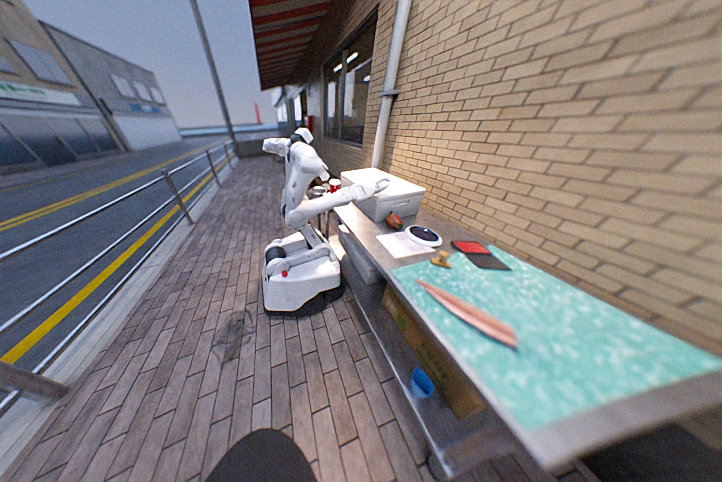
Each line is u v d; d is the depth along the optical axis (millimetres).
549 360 435
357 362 938
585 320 508
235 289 1381
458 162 871
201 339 1091
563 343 463
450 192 933
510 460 710
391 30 1155
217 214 2559
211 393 884
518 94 655
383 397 831
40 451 824
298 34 2387
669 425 552
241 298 1307
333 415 794
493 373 414
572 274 618
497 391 391
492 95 719
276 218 2327
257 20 1825
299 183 668
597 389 401
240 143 6335
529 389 396
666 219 482
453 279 620
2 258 825
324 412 802
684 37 445
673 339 481
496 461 707
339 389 858
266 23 1921
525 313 521
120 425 841
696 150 446
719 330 470
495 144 730
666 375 426
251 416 810
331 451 723
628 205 515
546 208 637
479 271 646
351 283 1158
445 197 964
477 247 734
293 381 891
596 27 522
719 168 434
